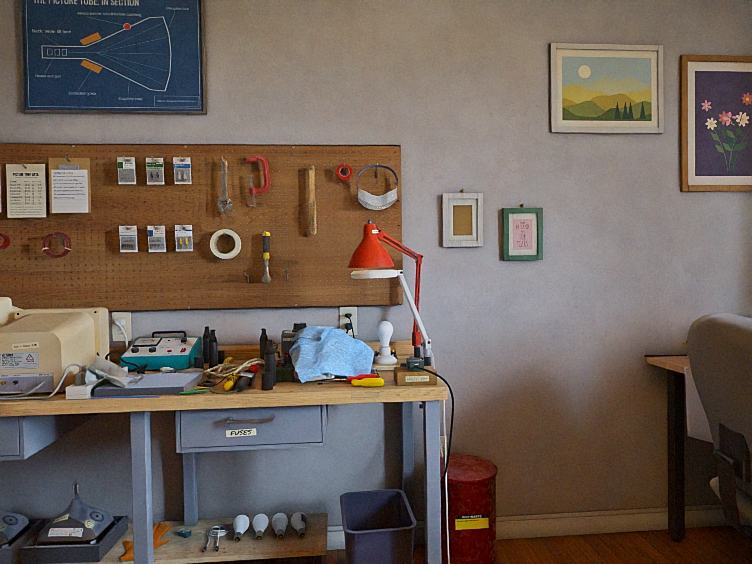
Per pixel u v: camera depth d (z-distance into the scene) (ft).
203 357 5.902
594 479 7.068
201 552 5.769
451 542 6.045
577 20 6.936
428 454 4.908
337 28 6.673
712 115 7.090
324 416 4.895
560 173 6.954
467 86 6.827
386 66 6.734
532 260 6.942
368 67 6.715
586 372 7.032
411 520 5.318
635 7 7.001
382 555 5.141
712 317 4.768
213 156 6.484
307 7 6.636
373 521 5.981
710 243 7.149
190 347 6.109
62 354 4.813
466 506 5.981
